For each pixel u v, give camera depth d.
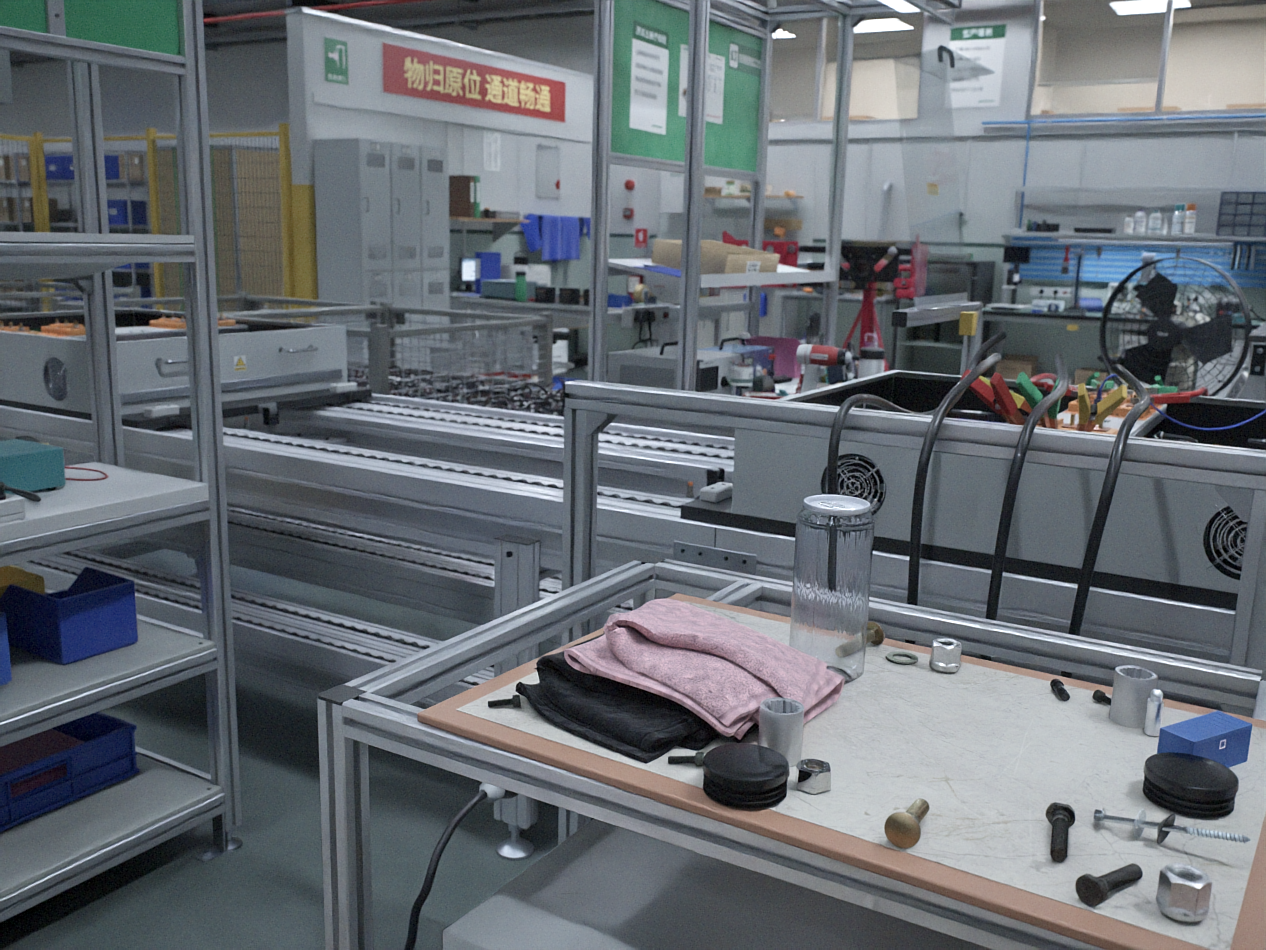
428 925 2.085
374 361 4.562
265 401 3.171
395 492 2.379
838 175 3.993
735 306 4.109
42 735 2.325
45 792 2.143
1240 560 1.709
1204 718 0.872
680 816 0.796
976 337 2.681
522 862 2.302
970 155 9.010
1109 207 8.559
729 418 1.625
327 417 3.261
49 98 14.746
